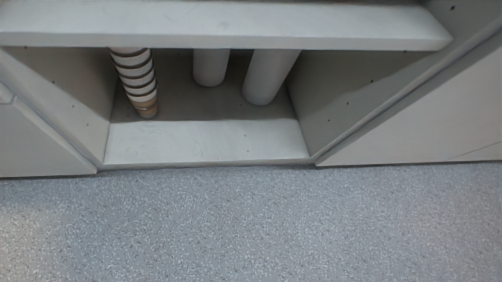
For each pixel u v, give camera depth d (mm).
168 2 259
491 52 243
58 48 348
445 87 295
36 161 438
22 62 269
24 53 273
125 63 404
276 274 580
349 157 527
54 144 377
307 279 578
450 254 631
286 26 250
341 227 649
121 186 669
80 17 235
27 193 641
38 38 226
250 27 245
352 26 258
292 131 604
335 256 610
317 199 687
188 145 563
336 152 495
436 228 665
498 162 796
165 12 249
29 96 290
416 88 324
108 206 638
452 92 307
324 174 730
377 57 364
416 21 272
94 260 570
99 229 606
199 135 579
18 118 301
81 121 420
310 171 732
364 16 270
